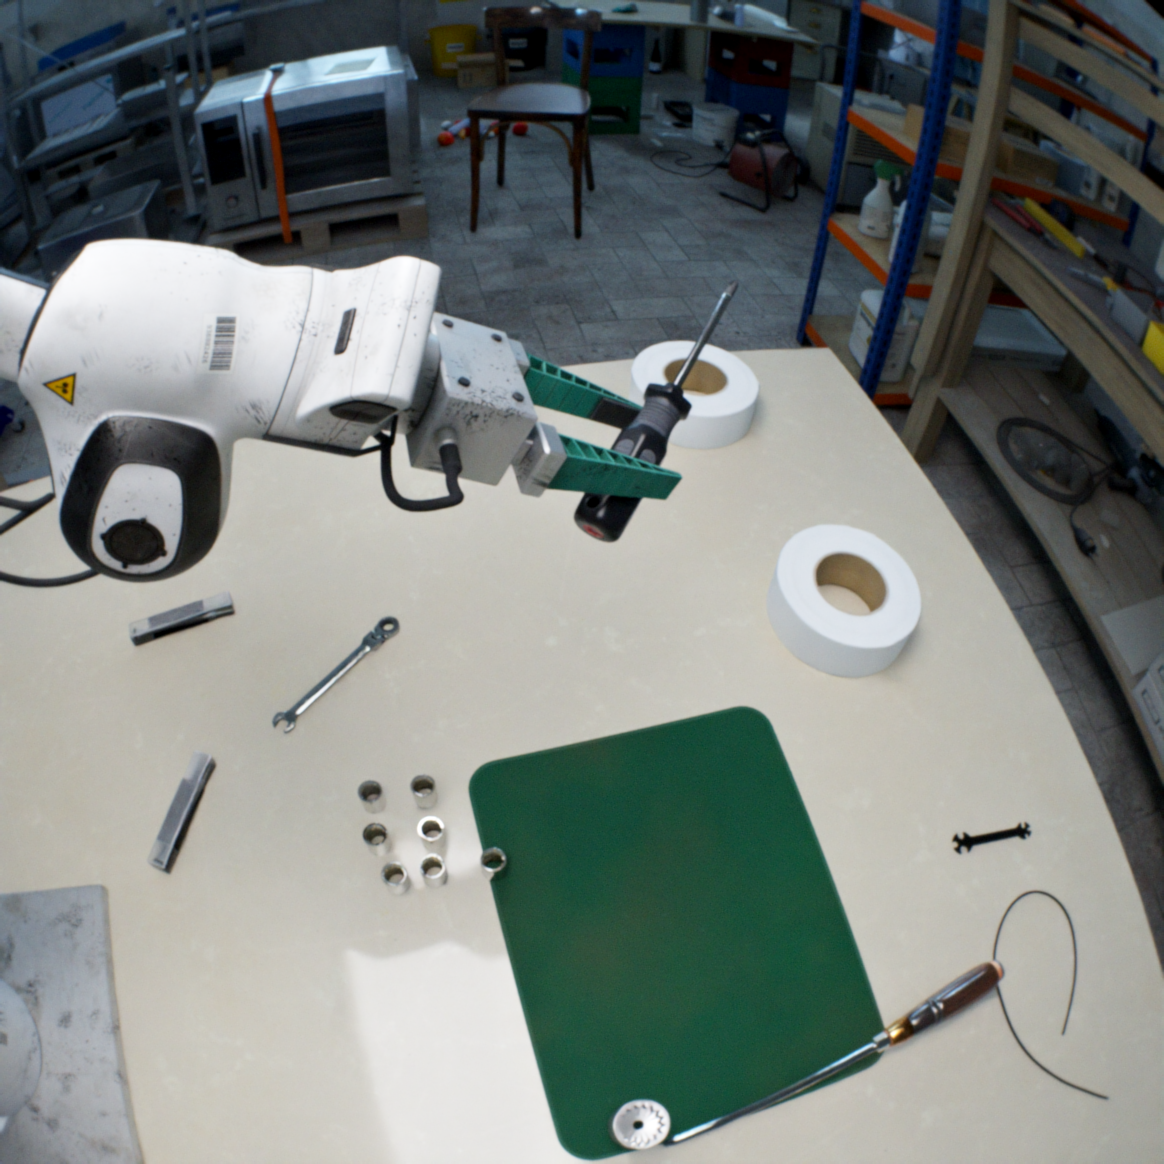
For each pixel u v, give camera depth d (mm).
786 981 608
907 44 2749
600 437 967
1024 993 583
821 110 2712
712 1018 593
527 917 644
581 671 781
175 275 295
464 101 3748
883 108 2492
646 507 902
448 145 3264
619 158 3156
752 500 911
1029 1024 564
